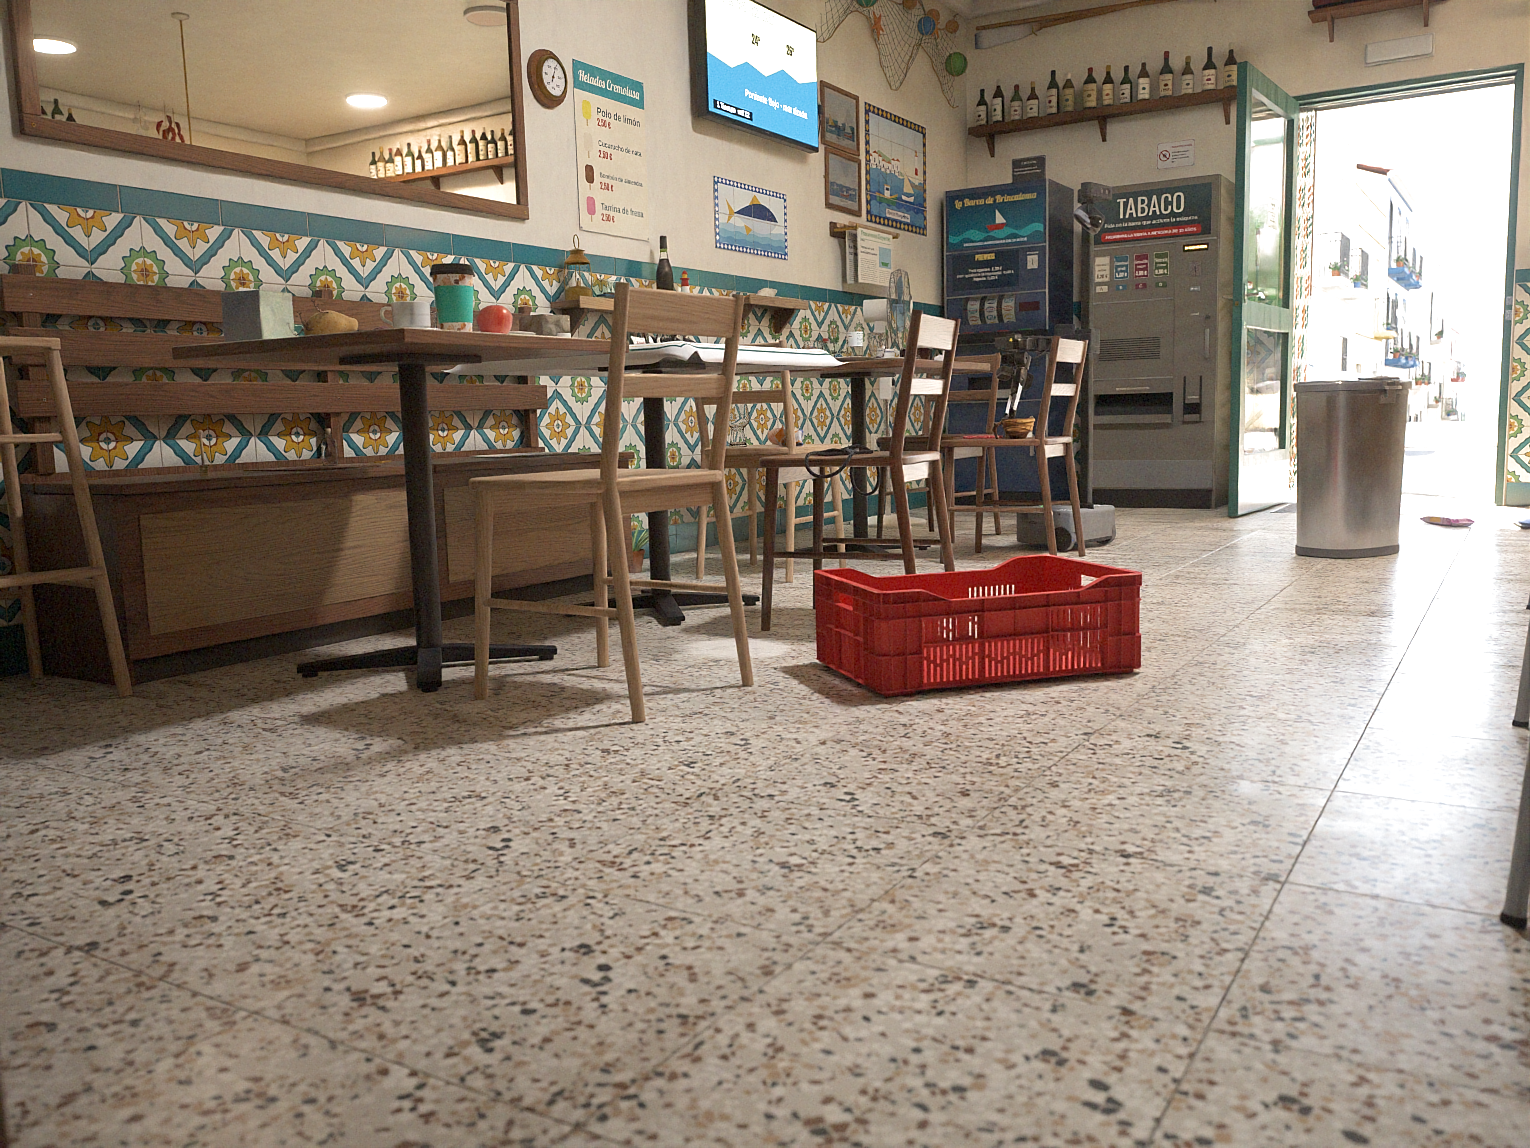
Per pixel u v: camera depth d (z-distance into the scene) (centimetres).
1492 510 608.1
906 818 172.8
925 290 712.9
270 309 265.5
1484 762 191.6
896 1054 109.5
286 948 135.3
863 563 465.0
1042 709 232.9
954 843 162.3
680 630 330.0
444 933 138.1
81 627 282.5
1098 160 714.1
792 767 199.2
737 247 544.6
